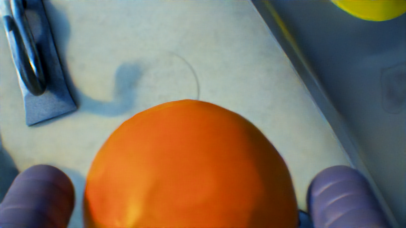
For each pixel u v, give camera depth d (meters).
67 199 0.118
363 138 0.298
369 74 0.302
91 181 0.118
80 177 0.286
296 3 0.302
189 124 0.114
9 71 0.287
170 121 0.115
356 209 0.105
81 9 0.294
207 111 0.120
